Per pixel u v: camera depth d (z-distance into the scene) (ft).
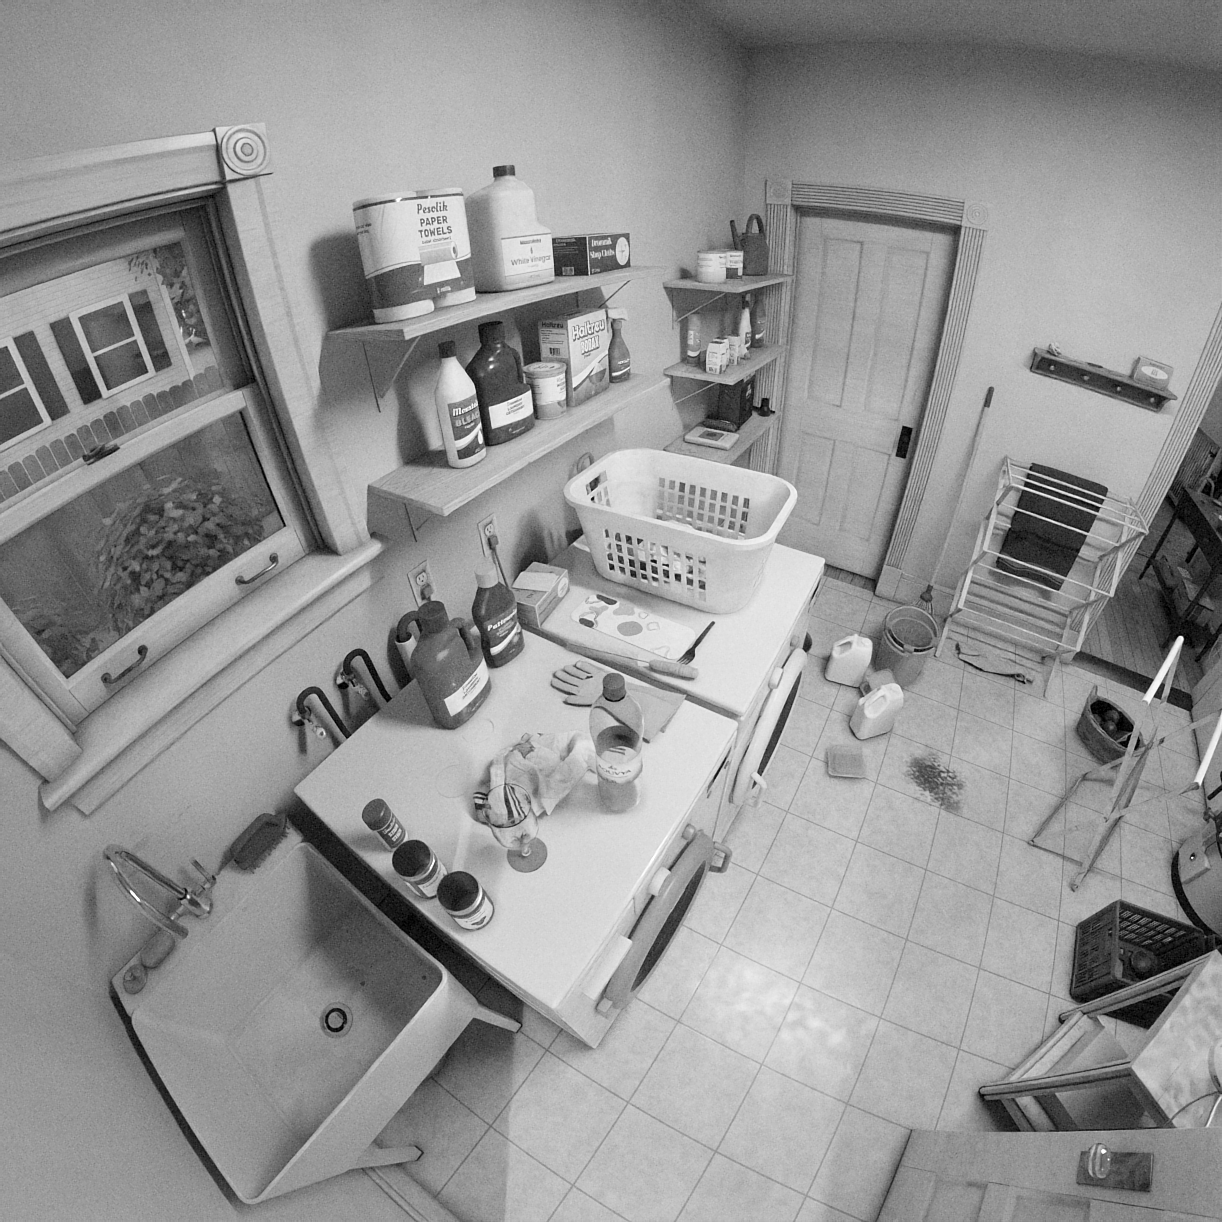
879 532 9.375
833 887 5.647
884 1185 3.149
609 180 4.353
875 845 5.994
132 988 2.378
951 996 4.451
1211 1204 0.930
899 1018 4.384
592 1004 3.209
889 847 5.948
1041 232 4.881
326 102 2.093
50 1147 1.153
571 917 2.723
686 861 3.639
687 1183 3.401
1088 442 6.034
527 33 2.836
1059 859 5.409
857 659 7.604
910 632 8.365
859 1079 3.976
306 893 3.508
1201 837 4.487
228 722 3.093
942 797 6.384
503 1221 3.138
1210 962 2.438
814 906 5.496
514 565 5.385
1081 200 4.346
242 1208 1.710
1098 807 5.847
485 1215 3.171
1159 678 4.078
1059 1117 2.891
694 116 4.989
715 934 5.357
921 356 7.154
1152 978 3.007
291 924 3.417
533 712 3.872
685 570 4.394
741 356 6.955
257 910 3.121
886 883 5.595
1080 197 4.332
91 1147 1.323
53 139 1.194
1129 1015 3.714
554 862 2.984
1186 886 4.465
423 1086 4.097
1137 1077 2.058
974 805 6.223
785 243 6.873
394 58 2.239
